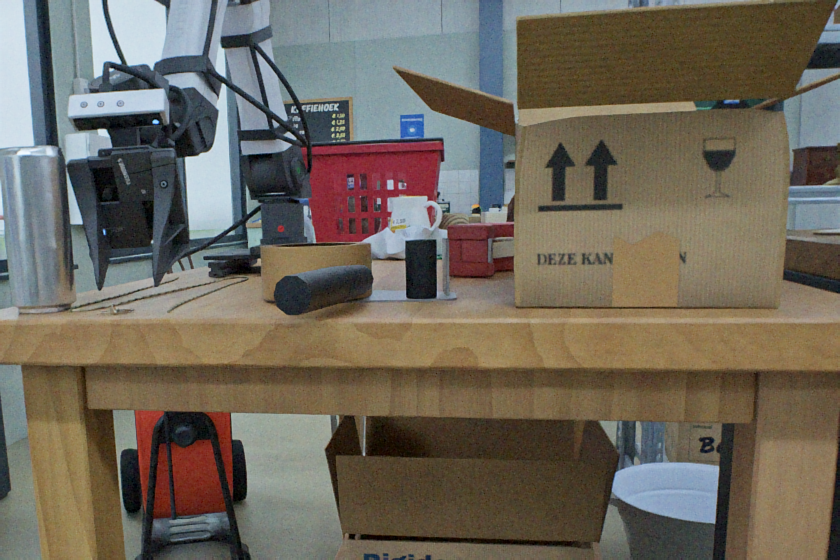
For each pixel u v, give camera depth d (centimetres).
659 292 59.3
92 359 64.5
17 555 226.2
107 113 71.2
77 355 64.7
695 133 56.8
